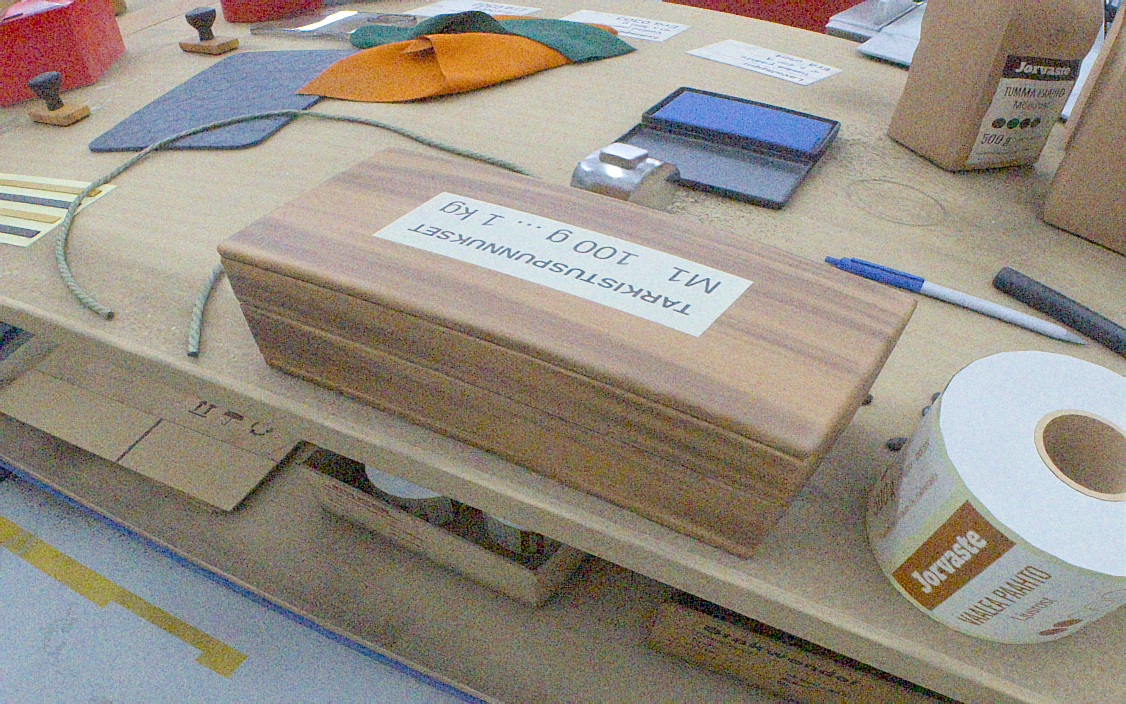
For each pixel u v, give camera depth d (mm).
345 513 1017
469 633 970
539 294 266
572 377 259
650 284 268
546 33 552
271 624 1205
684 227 287
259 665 1171
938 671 295
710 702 925
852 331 259
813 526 321
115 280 404
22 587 1231
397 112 498
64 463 1099
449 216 289
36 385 1156
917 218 436
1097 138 360
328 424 348
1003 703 293
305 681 1159
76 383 1155
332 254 279
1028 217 447
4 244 432
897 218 434
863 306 266
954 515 253
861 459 339
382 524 978
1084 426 264
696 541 318
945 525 260
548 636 968
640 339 255
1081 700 281
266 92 519
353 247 280
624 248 279
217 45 575
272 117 493
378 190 301
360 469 1066
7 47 497
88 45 538
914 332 380
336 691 1152
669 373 247
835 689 830
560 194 298
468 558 930
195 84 540
